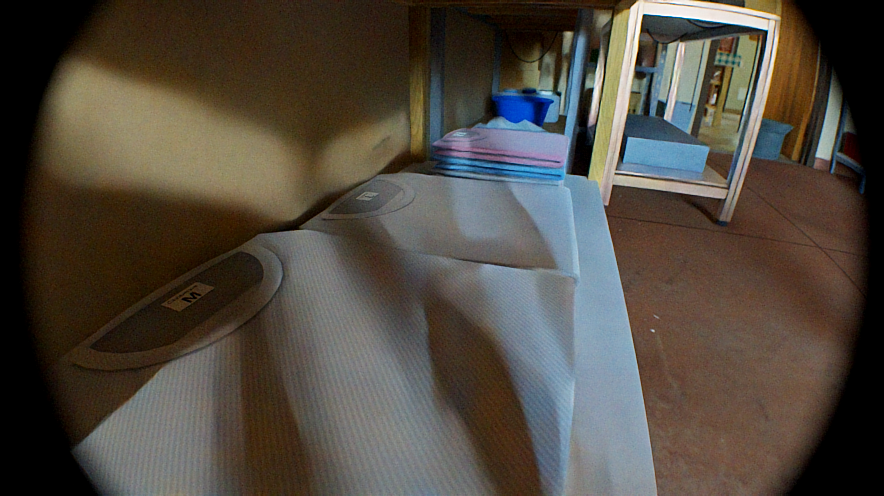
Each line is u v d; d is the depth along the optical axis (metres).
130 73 0.368
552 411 0.187
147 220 0.423
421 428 0.179
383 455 0.166
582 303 0.506
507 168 0.629
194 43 0.439
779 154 2.590
